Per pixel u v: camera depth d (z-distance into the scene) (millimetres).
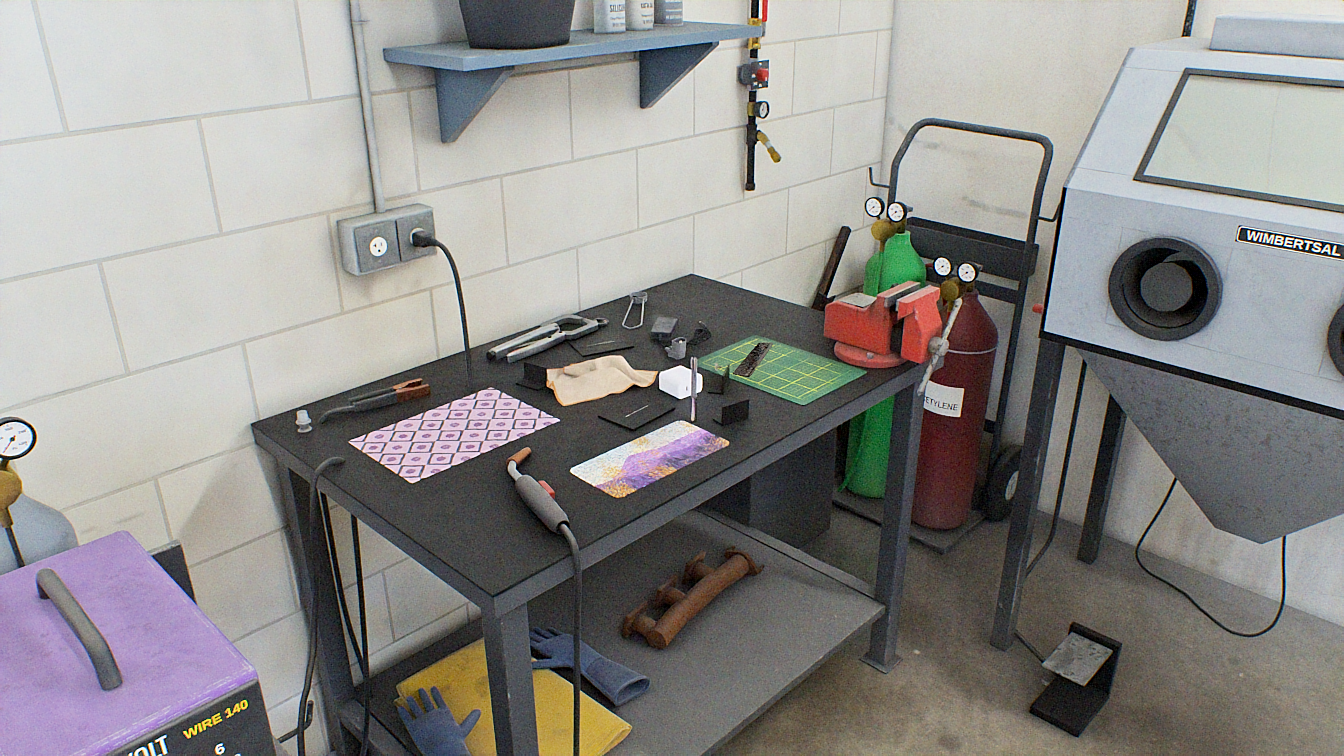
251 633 1978
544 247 2239
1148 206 1920
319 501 1903
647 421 1809
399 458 1699
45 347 1553
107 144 1533
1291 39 1914
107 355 1625
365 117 1820
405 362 2058
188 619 1190
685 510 1611
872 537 2990
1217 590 2724
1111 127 2023
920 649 2518
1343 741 2204
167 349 1694
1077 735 2227
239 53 1637
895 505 2266
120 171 1558
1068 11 2594
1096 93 2609
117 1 1485
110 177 1550
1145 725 2262
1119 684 2388
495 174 2083
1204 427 2074
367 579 2150
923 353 1975
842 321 2077
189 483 1793
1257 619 2605
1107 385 2181
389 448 1733
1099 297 2046
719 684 2138
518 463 1652
